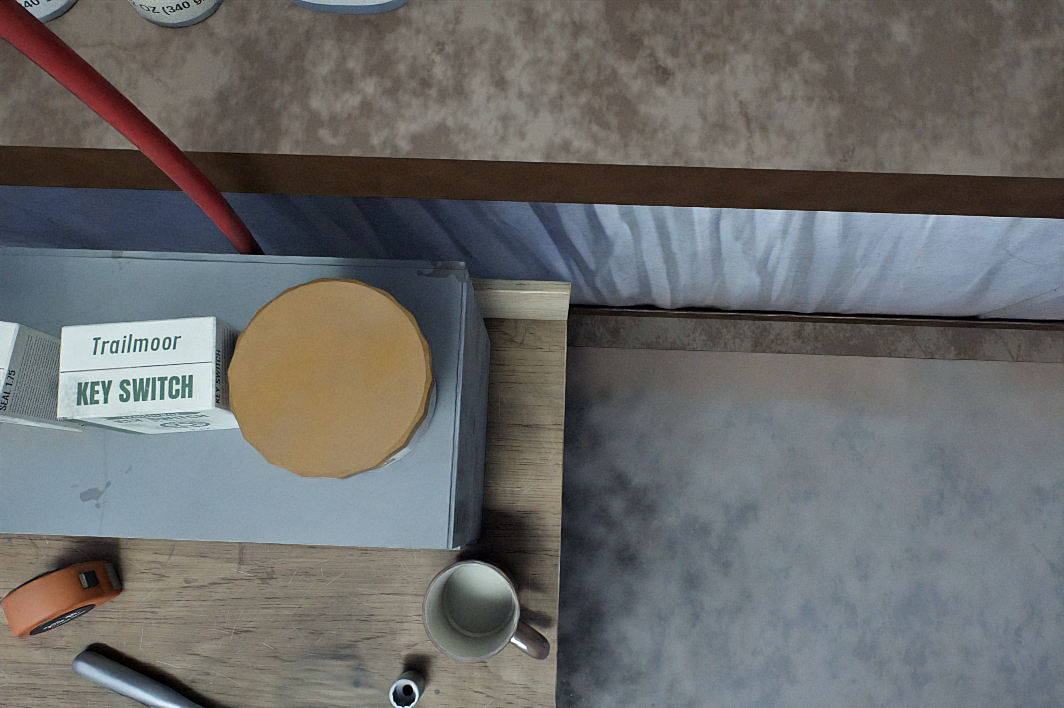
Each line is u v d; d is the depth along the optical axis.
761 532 1.633
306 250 1.306
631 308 1.732
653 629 1.596
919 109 0.497
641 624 1.598
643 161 0.492
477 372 0.661
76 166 0.524
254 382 0.456
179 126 0.498
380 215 1.135
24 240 1.319
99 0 0.517
